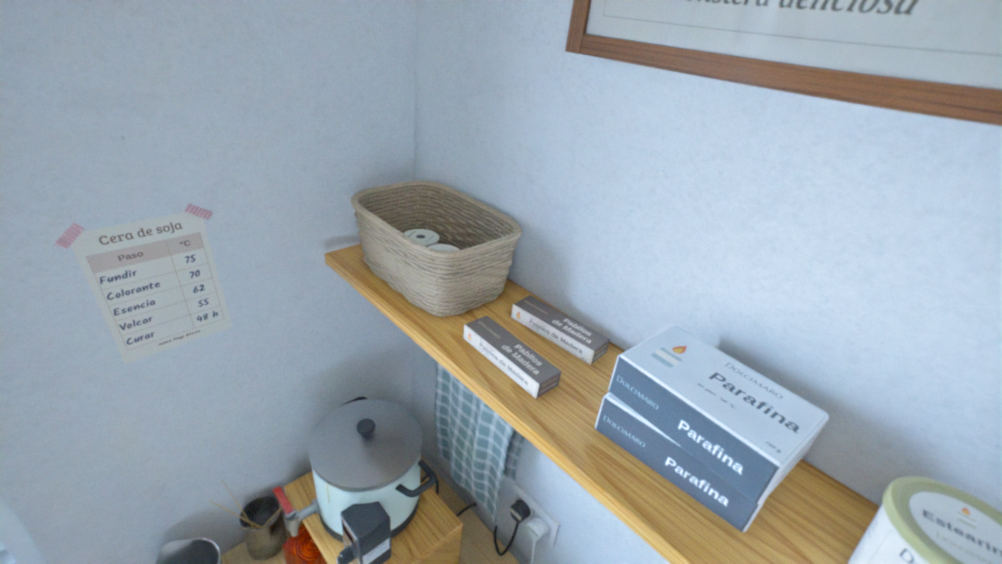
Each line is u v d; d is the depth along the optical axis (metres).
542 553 0.977
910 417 0.442
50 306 0.618
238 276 0.767
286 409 0.955
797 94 0.432
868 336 0.447
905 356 0.431
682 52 0.470
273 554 0.981
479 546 1.046
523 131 0.682
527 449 0.906
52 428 0.683
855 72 0.381
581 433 0.523
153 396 0.759
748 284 0.512
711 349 0.502
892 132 0.393
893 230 0.411
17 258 0.577
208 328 0.768
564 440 0.512
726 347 0.552
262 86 0.670
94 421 0.717
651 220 0.575
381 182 0.874
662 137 0.534
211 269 0.732
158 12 0.564
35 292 0.602
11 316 0.597
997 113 0.335
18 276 0.585
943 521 0.360
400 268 0.686
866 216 0.421
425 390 1.147
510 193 0.738
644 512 0.448
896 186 0.401
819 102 0.422
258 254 0.774
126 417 0.746
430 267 0.633
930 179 0.386
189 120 0.630
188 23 0.586
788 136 0.446
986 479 0.418
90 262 0.624
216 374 0.817
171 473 0.842
